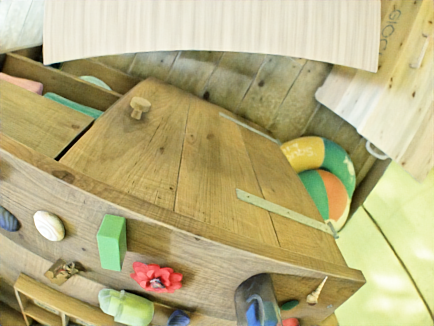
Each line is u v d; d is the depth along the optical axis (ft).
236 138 2.183
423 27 1.529
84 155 1.006
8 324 1.082
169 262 0.955
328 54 1.148
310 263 1.069
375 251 2.957
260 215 1.299
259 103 3.144
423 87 1.817
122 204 0.844
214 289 1.047
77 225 0.859
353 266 3.209
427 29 1.532
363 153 3.536
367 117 1.971
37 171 0.749
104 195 0.832
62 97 1.939
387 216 3.001
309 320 1.268
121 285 1.022
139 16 1.028
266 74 2.977
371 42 1.106
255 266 0.988
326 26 1.078
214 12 1.045
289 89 3.088
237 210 1.237
